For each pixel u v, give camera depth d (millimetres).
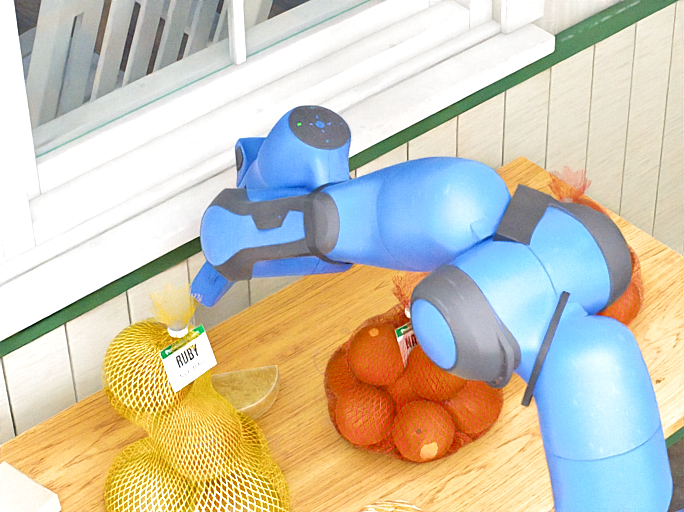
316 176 1978
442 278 1621
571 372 1586
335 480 2162
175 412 2001
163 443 2002
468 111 2628
